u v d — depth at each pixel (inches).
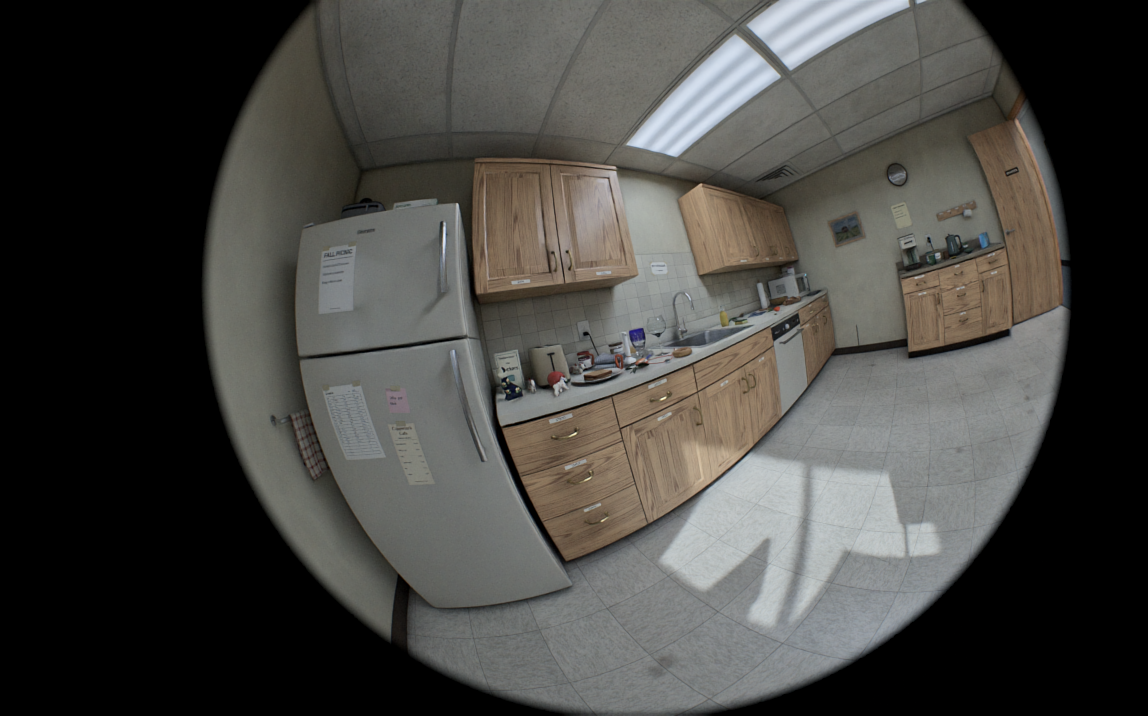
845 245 94.21
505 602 12.90
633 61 38.15
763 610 9.91
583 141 62.16
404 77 21.15
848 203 88.95
